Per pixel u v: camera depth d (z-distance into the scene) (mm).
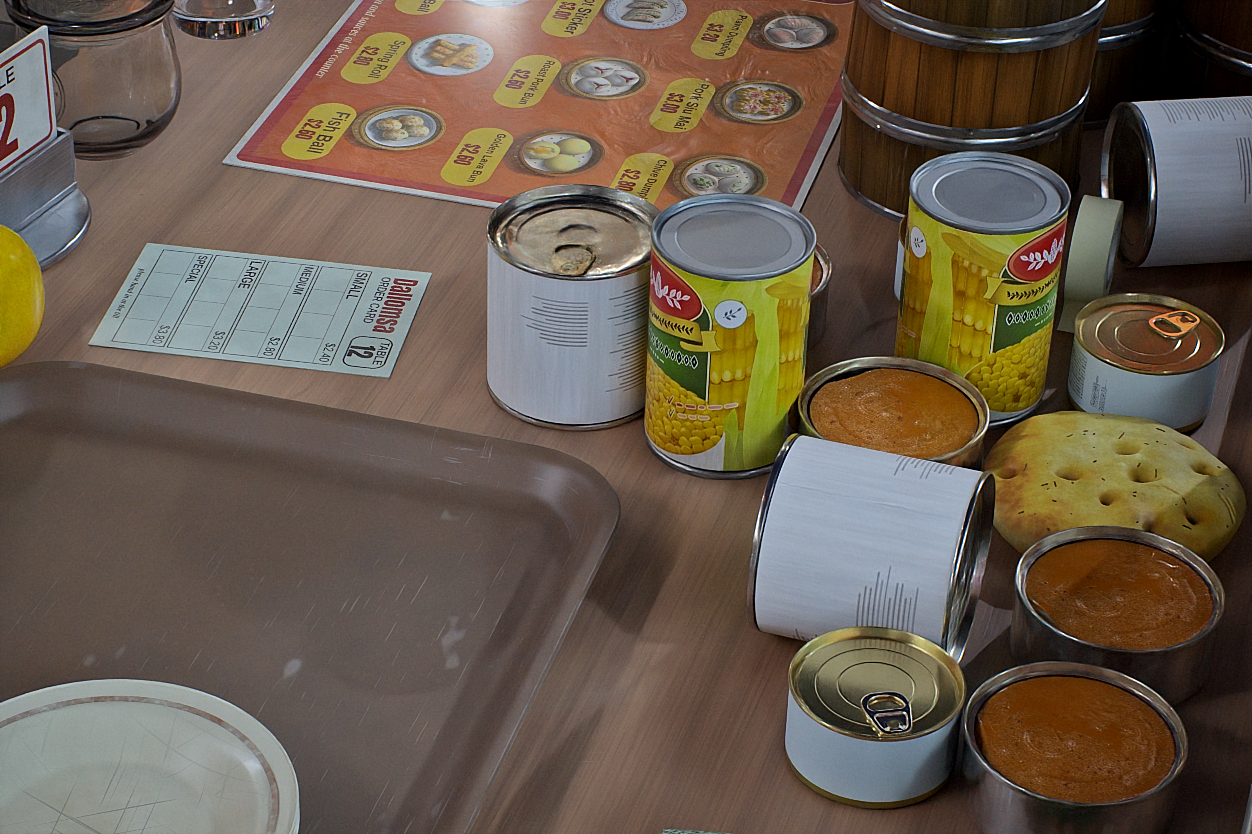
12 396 1343
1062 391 1399
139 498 1297
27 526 1277
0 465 1315
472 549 1272
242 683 1190
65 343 1408
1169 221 1448
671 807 1140
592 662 1214
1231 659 1229
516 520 1291
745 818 1136
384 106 1620
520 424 1361
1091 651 1180
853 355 1420
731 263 1281
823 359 1417
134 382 1344
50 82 1482
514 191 1544
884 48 1488
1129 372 1348
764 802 1144
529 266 1323
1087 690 1159
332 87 1637
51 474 1310
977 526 1228
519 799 1141
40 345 1406
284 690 1187
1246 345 1439
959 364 1348
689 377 1301
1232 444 1365
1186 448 1320
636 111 1624
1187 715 1197
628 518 1301
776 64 1678
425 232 1508
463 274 1473
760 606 1194
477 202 1533
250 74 1650
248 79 1645
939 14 1456
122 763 1127
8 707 1130
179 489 1303
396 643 1215
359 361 1401
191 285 1455
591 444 1349
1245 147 1449
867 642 1174
